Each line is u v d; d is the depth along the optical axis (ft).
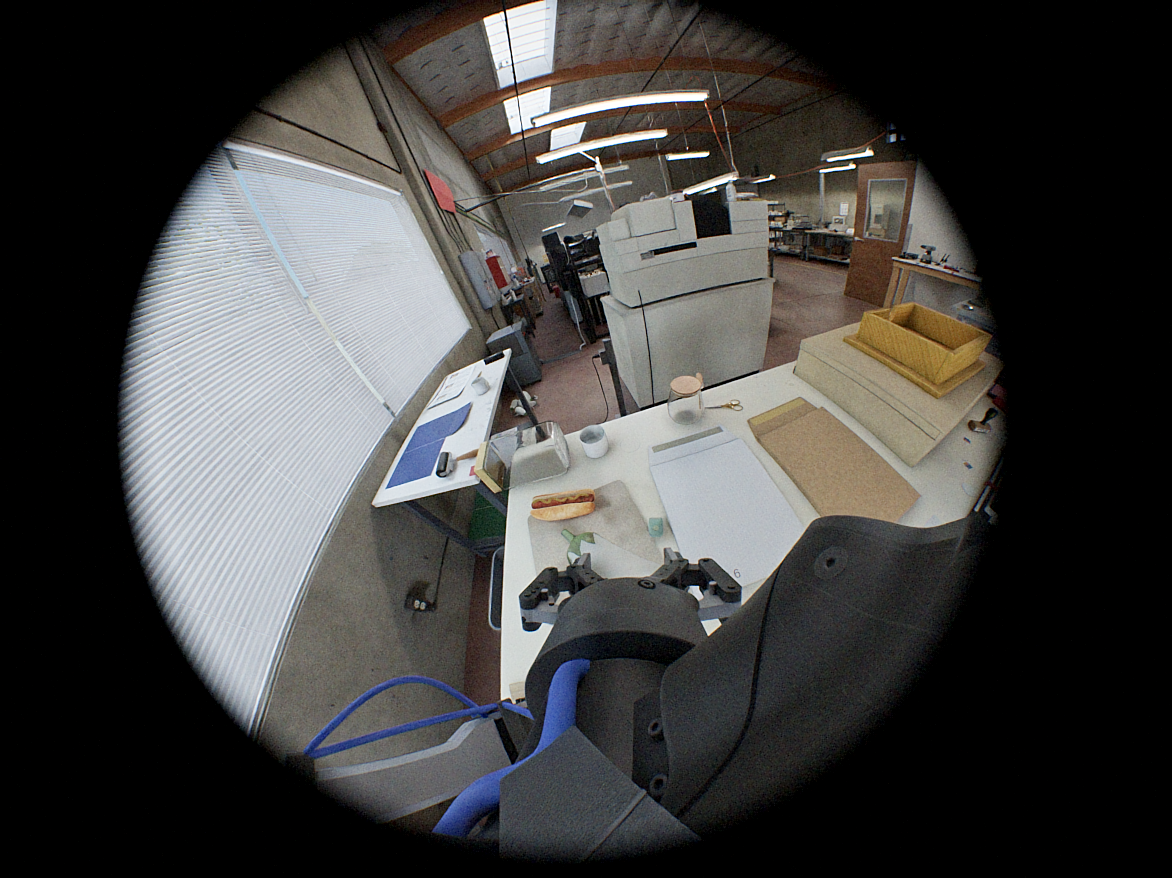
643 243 3.615
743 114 12.132
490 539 4.174
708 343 5.039
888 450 0.917
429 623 2.754
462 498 5.024
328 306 2.668
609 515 1.563
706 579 0.409
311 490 1.991
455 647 2.931
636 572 0.582
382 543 2.677
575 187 29.497
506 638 1.114
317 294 2.440
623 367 6.537
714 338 4.956
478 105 8.258
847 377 1.214
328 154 2.065
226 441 1.123
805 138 9.531
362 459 2.910
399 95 3.887
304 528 1.739
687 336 4.908
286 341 1.937
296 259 2.005
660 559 1.221
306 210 1.999
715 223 3.327
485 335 9.646
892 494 0.725
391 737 1.159
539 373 9.468
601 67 6.751
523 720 0.500
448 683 2.372
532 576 1.401
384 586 2.389
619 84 9.027
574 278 10.683
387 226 4.265
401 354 4.389
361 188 3.239
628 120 15.163
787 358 5.817
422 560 3.257
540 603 0.417
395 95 3.632
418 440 3.563
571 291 11.109
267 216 1.374
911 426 0.720
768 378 1.949
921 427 0.645
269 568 1.192
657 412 2.170
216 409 1.048
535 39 4.641
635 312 4.483
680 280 4.094
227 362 1.177
